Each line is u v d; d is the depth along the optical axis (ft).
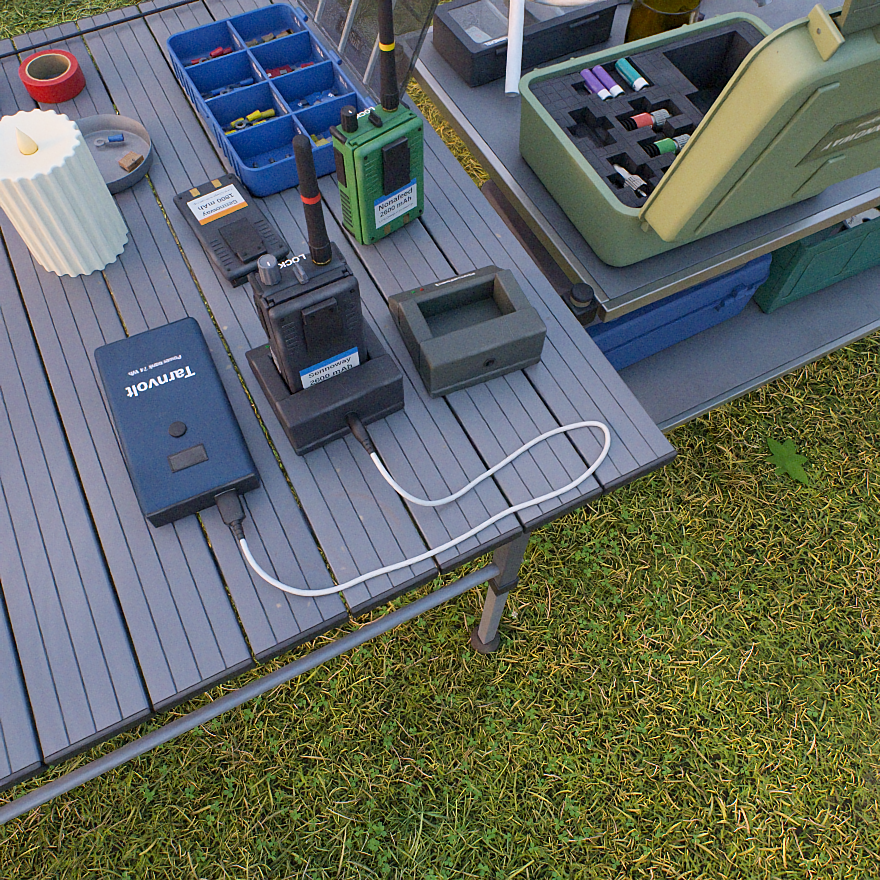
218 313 1.930
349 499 1.685
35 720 1.448
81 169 1.778
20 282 1.970
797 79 1.556
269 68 2.374
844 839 3.467
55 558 1.605
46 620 1.541
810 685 3.801
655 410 3.810
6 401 1.793
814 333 4.062
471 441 1.777
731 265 2.608
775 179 2.041
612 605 3.987
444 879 3.278
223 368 1.848
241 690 2.591
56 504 1.666
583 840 3.450
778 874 3.395
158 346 1.781
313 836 3.438
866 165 2.278
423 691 3.759
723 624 3.946
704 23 2.735
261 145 2.179
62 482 1.692
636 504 4.261
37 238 1.858
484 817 3.489
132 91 2.347
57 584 1.578
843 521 4.220
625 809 3.514
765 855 3.431
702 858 3.417
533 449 1.751
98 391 1.810
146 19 2.530
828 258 3.868
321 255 1.450
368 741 3.642
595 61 2.636
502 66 2.975
